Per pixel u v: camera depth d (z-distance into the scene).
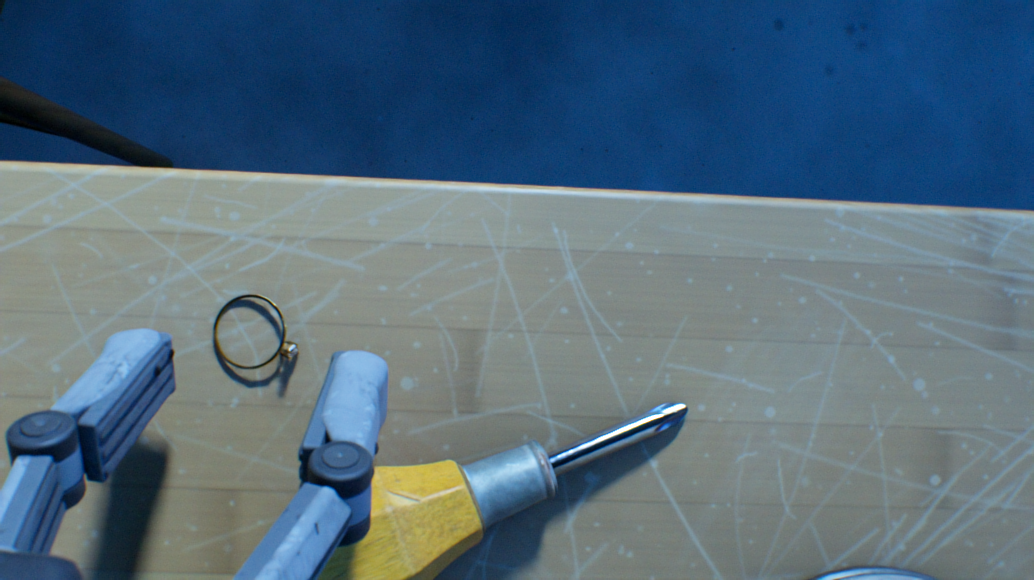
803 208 0.219
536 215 0.215
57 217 0.209
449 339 0.214
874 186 1.197
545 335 0.215
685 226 0.217
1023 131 1.210
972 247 0.222
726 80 1.187
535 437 0.215
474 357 0.214
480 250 0.214
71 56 1.137
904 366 0.220
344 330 0.212
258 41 1.151
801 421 0.218
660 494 0.216
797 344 0.219
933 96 1.203
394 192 0.213
